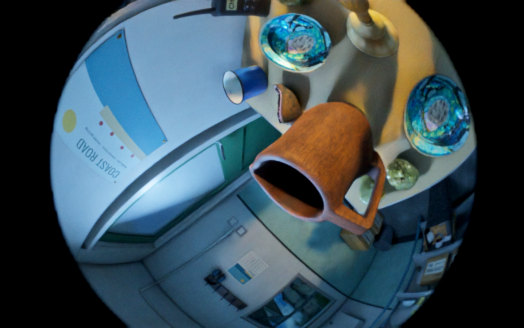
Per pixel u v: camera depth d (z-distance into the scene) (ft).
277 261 3.422
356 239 3.262
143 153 0.907
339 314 1.865
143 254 2.218
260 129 2.847
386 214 3.446
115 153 0.622
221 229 3.650
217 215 3.830
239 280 2.939
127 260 1.567
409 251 1.960
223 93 1.191
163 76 0.620
